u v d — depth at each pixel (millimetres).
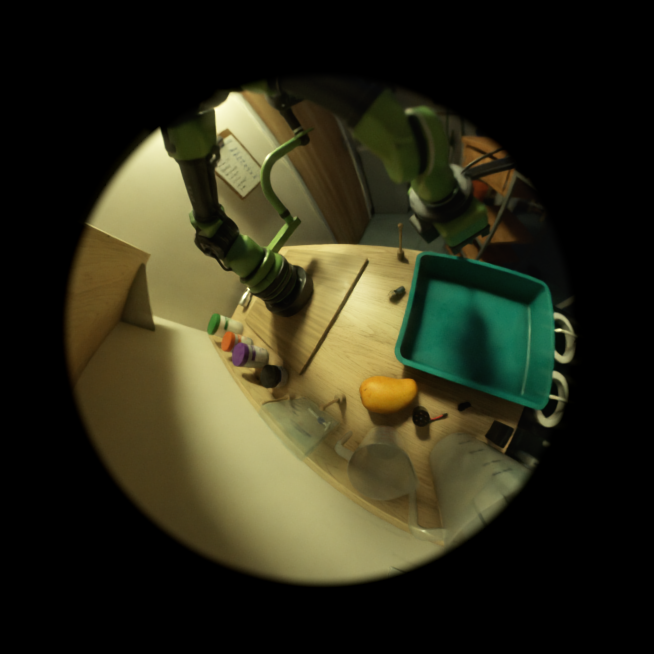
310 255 480
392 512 120
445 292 247
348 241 1374
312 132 521
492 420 137
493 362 165
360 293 353
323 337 367
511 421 113
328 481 180
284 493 137
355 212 1278
